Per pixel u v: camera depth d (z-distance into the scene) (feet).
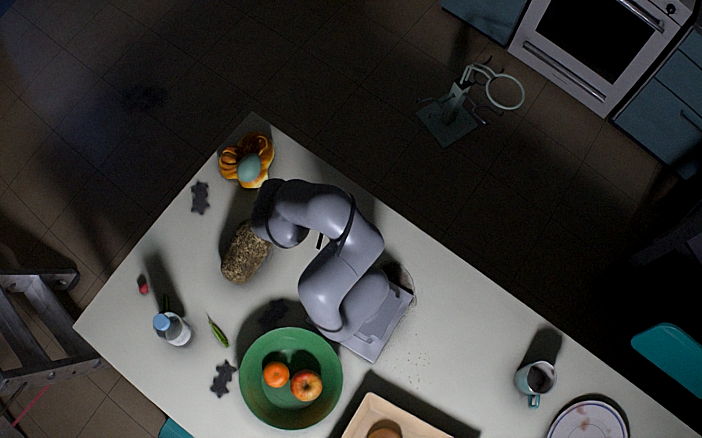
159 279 4.600
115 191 7.383
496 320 4.676
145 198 7.381
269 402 4.310
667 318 6.656
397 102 8.057
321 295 3.060
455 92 7.221
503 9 7.496
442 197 7.650
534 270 7.416
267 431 4.286
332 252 3.119
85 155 7.518
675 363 4.709
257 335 4.517
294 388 4.181
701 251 5.291
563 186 7.828
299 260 4.730
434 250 4.830
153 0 8.415
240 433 4.265
